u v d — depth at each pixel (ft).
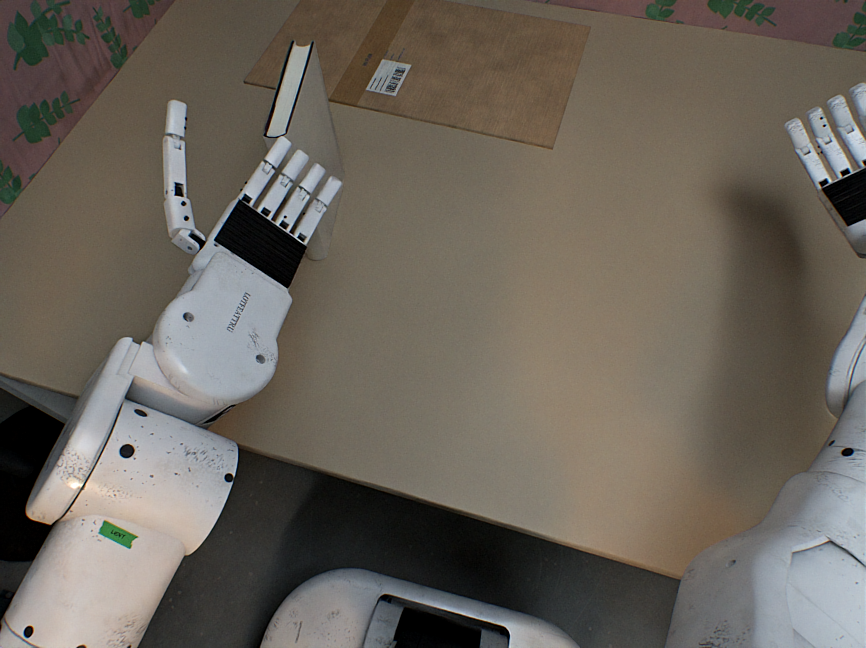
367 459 2.117
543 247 2.537
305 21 3.316
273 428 2.184
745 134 2.817
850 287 2.395
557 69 3.058
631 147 2.799
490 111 2.925
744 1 3.034
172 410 1.282
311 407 2.219
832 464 1.376
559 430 2.146
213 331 1.271
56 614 1.039
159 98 3.068
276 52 3.194
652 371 2.245
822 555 1.244
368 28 3.268
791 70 3.021
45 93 2.783
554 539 1.981
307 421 2.193
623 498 2.023
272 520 4.321
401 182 2.739
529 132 2.848
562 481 2.058
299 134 2.054
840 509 1.265
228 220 1.627
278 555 4.203
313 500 4.381
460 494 2.047
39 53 2.703
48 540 1.106
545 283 2.449
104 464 1.066
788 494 1.399
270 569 4.160
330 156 2.481
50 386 2.294
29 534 4.246
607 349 2.296
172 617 4.031
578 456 2.098
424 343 2.333
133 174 2.817
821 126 1.939
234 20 3.363
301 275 2.507
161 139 2.923
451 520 4.282
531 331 2.344
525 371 2.262
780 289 2.400
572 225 2.589
